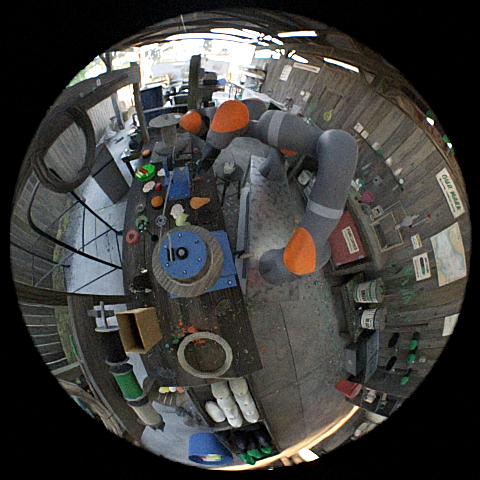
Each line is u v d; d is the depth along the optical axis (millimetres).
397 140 578
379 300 957
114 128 2024
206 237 578
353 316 1227
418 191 556
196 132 683
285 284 852
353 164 238
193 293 487
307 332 1349
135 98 451
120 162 1663
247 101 514
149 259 596
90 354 122
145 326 372
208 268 534
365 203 1158
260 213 1008
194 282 490
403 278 851
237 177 1366
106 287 1041
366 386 626
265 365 1121
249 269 841
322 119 1512
